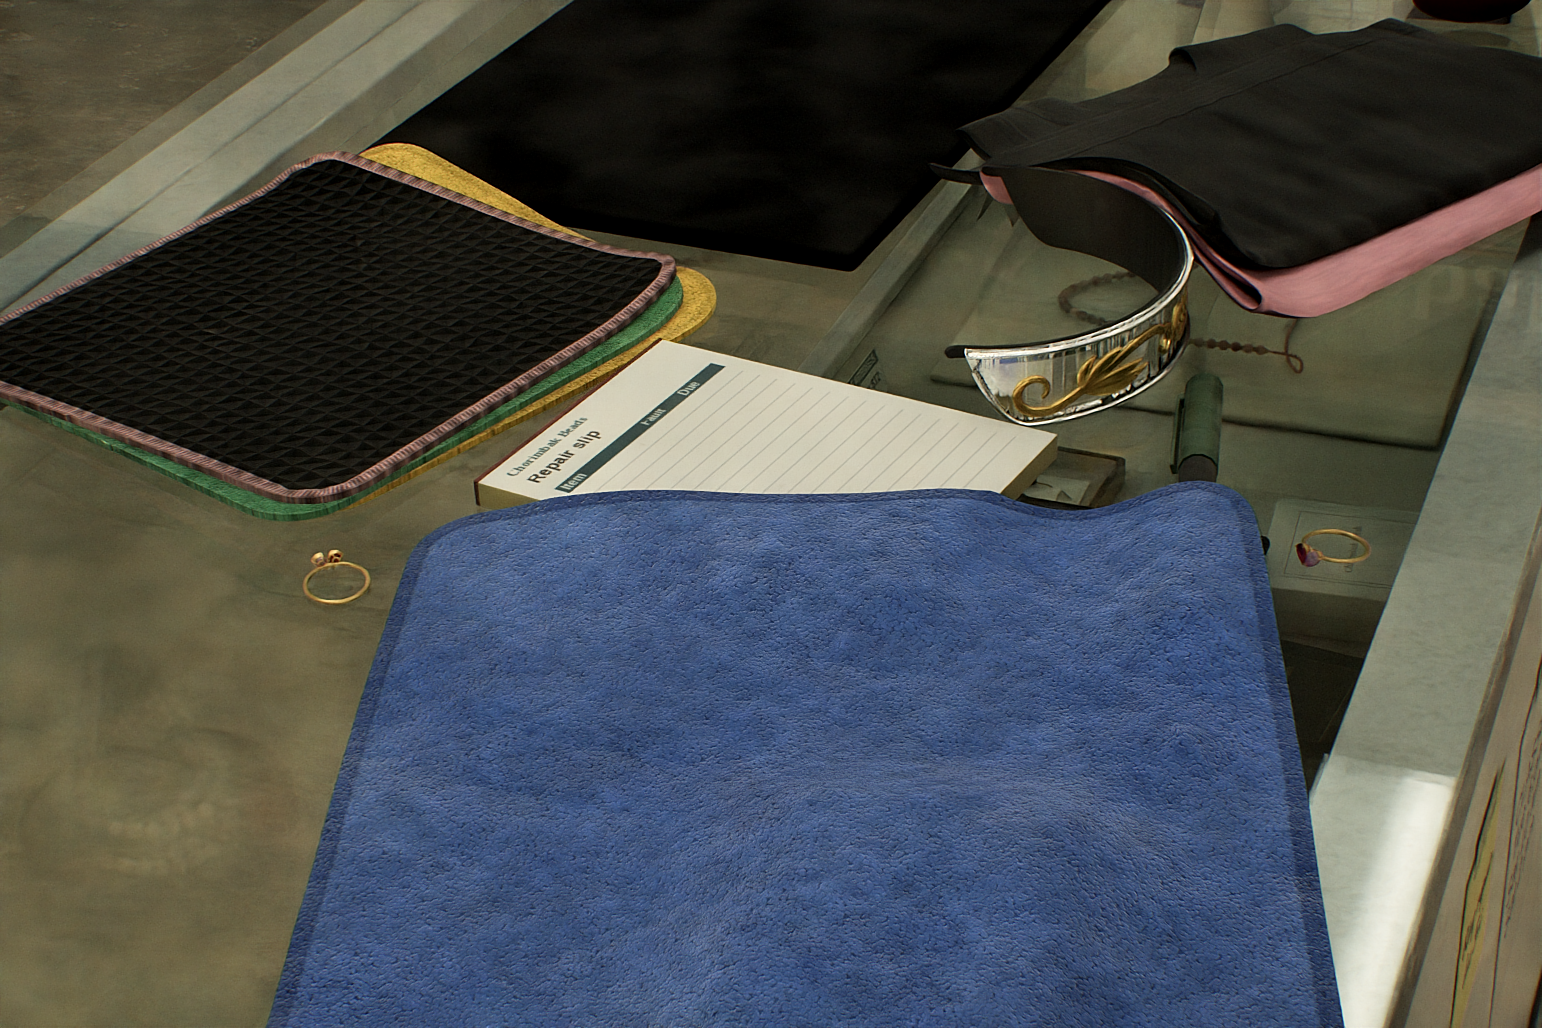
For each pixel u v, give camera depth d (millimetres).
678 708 702
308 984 616
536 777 679
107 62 3737
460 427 828
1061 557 754
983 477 783
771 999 585
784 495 775
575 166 988
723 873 632
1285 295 869
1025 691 701
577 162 991
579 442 813
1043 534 763
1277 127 985
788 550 749
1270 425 1715
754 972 593
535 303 896
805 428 813
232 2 3916
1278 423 1712
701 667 717
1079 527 767
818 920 608
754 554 749
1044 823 632
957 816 637
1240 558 730
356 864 653
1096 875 621
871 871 622
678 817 660
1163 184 892
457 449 825
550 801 670
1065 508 1202
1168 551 739
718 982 593
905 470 789
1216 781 661
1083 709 692
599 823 662
